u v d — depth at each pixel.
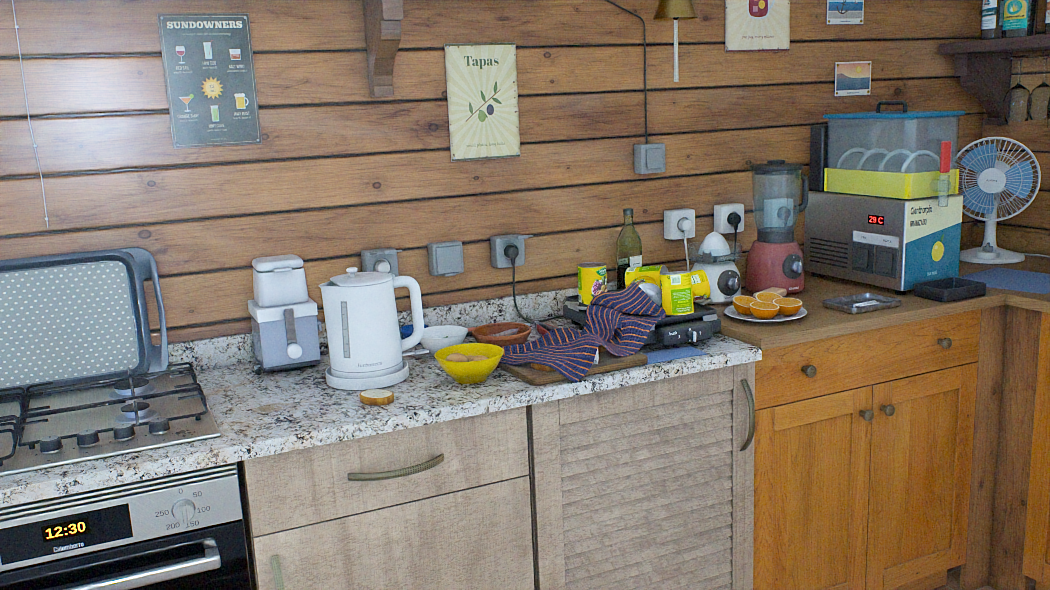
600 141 2.612
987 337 2.609
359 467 1.843
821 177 2.808
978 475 2.698
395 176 2.378
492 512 1.991
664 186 2.728
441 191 2.438
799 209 2.692
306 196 2.291
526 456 2.002
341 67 2.272
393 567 1.913
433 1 2.340
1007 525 2.714
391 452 1.866
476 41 2.406
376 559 1.894
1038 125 3.045
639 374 2.065
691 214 2.734
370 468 1.853
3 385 2.034
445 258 2.422
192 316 2.225
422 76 2.362
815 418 2.381
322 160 2.292
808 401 2.361
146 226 2.149
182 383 2.094
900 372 2.484
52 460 1.656
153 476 1.656
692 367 2.124
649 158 2.634
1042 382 2.528
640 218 2.713
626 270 2.516
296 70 2.228
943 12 3.073
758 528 2.364
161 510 1.691
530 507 2.030
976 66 3.034
